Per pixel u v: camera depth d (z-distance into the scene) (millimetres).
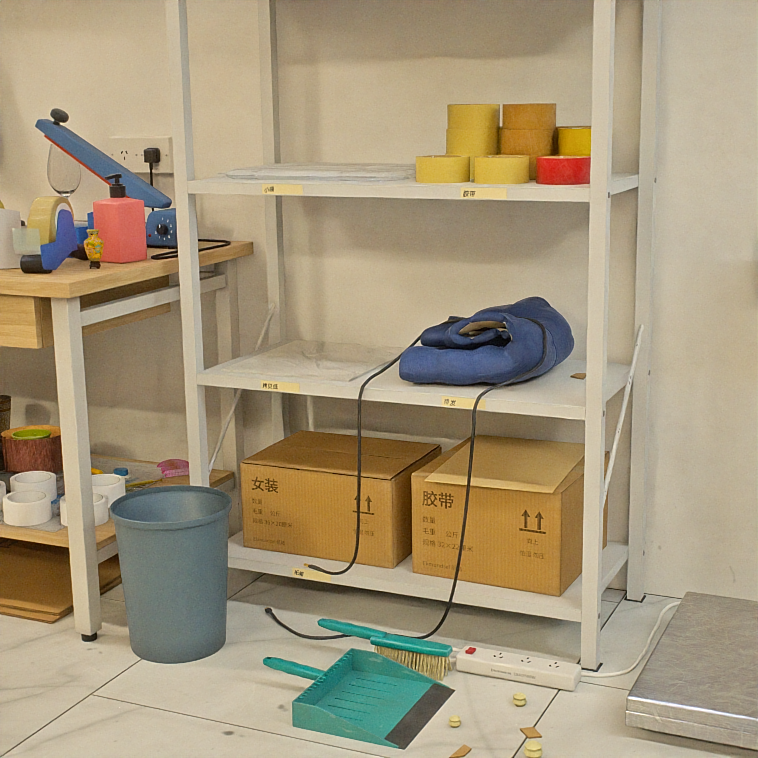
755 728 2127
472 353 2539
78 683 2471
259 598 2869
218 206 3103
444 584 2612
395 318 2972
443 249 2887
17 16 3226
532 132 2497
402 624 2718
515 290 2838
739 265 2628
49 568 3022
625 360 2768
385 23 2832
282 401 3085
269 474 2774
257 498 2800
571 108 2702
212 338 3189
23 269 2570
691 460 2755
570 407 2397
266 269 3085
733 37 2541
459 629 2688
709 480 2748
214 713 2343
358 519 2613
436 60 2801
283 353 2886
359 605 2821
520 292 2834
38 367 3434
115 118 3170
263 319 3117
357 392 2575
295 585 2941
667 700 2193
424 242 2902
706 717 2159
